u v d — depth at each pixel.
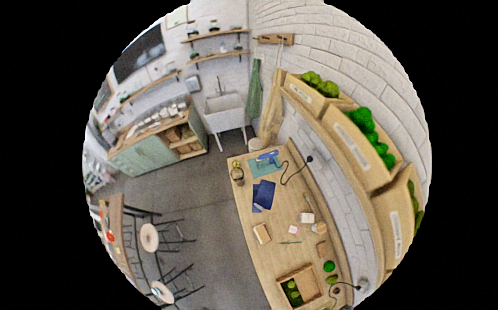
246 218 0.624
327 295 0.303
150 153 1.321
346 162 0.220
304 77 0.311
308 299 0.311
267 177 0.767
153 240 0.647
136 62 0.479
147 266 0.775
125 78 0.527
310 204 0.655
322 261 0.461
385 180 0.127
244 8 0.475
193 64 0.993
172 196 1.510
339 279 0.361
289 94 0.381
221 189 1.615
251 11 0.485
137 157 1.240
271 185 0.734
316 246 0.517
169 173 1.728
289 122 0.807
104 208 0.453
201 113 1.715
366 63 0.155
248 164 0.820
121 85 0.571
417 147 0.087
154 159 1.460
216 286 0.866
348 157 0.218
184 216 1.365
